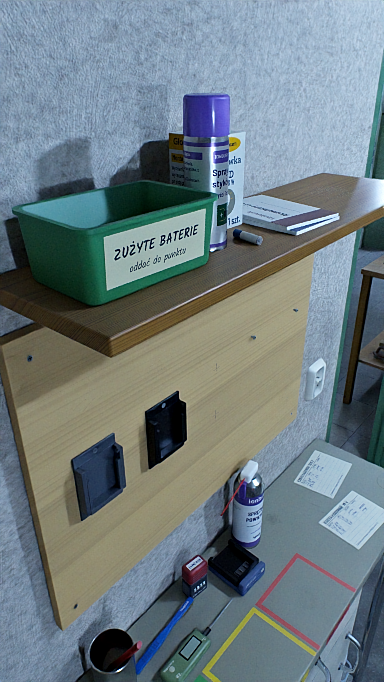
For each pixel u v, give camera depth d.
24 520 0.687
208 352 0.868
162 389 0.800
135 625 0.990
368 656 1.639
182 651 0.926
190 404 0.875
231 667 0.920
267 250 0.601
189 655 0.920
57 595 0.757
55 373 0.622
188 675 0.908
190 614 1.009
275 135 0.860
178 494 0.938
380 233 5.557
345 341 3.786
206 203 0.510
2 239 0.537
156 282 0.508
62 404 0.646
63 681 0.876
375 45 1.031
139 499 0.845
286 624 0.988
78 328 0.437
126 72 0.592
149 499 0.869
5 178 0.519
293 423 1.318
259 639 0.964
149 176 0.669
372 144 1.165
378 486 1.306
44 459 0.652
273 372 1.086
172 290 0.499
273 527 1.195
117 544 0.836
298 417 1.332
